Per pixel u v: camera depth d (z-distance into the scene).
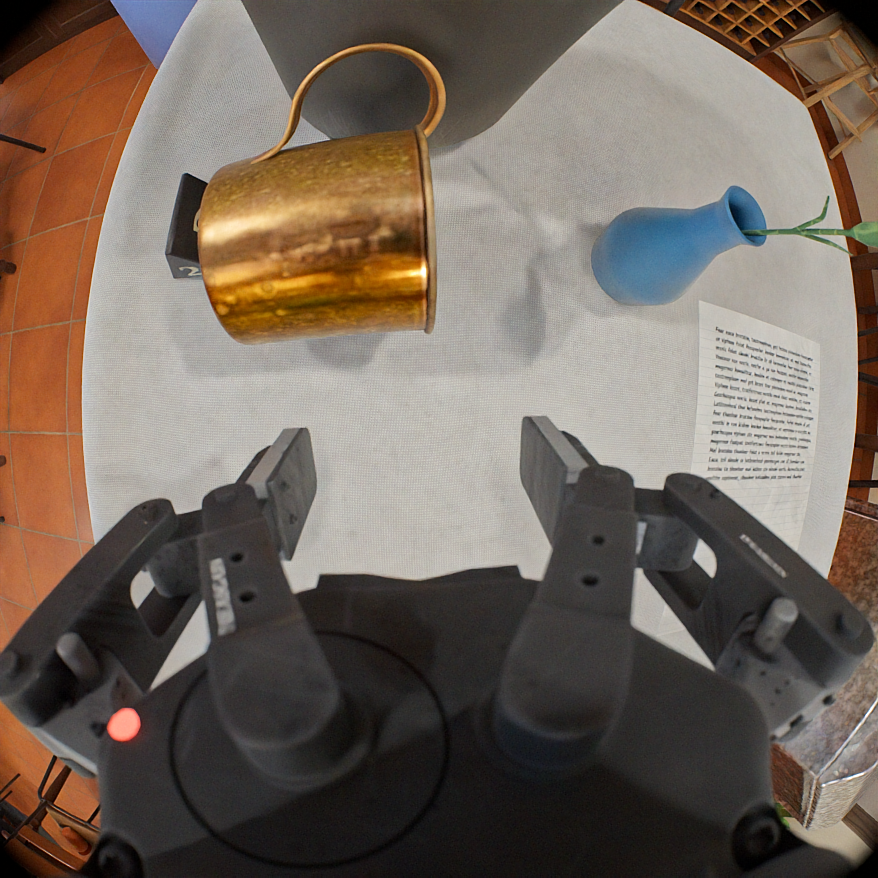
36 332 0.822
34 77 0.556
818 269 0.307
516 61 0.133
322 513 0.270
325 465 0.266
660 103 0.259
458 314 0.265
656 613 0.321
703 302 0.288
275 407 0.257
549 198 0.261
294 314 0.164
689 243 0.184
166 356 0.241
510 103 0.193
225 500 0.078
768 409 0.312
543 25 0.103
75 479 0.907
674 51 0.251
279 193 0.134
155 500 0.078
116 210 0.211
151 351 0.239
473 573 0.062
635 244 0.214
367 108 0.173
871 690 0.338
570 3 0.086
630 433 0.293
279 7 0.093
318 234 0.140
